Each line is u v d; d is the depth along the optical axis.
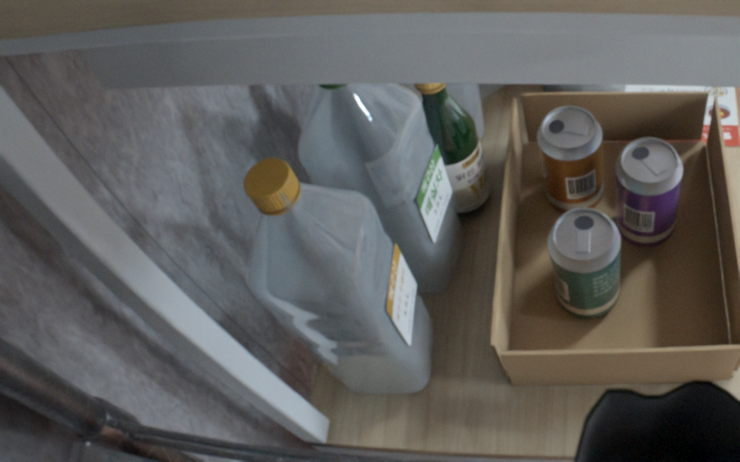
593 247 0.598
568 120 0.684
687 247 0.739
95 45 0.182
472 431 0.609
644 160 0.657
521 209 0.757
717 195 0.747
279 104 0.643
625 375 0.622
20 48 0.178
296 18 0.181
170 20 0.153
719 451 0.182
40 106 0.311
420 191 0.578
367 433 0.598
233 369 0.436
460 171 0.677
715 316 0.691
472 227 0.744
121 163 0.397
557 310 0.686
